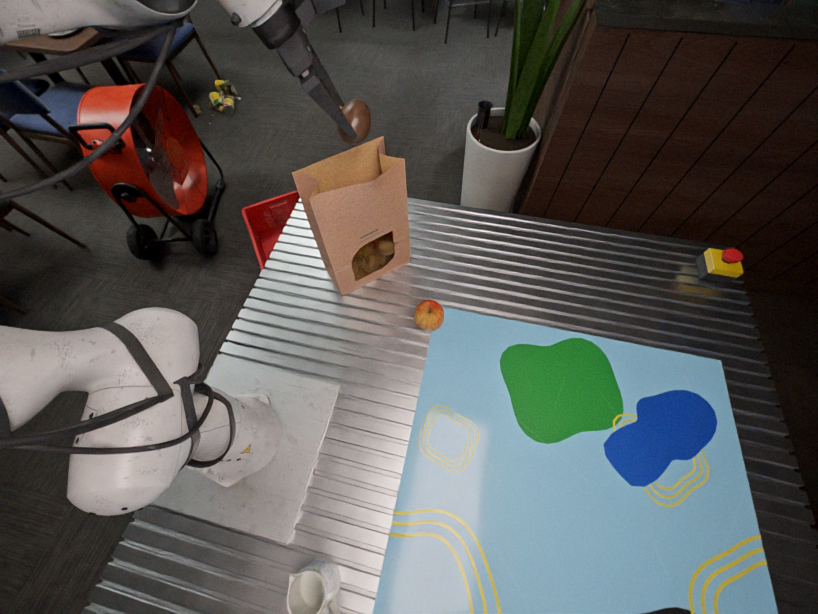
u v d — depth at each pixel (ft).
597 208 5.383
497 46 10.504
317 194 2.166
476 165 5.448
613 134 4.379
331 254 2.598
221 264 6.690
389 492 2.332
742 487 2.264
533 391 2.601
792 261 5.440
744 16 3.282
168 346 1.483
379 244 2.974
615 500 2.243
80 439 1.258
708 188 4.716
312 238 3.413
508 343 2.796
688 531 2.154
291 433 2.450
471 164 5.537
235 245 6.915
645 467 2.333
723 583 2.027
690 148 4.322
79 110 5.135
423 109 9.016
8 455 5.068
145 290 6.434
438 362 2.731
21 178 8.046
